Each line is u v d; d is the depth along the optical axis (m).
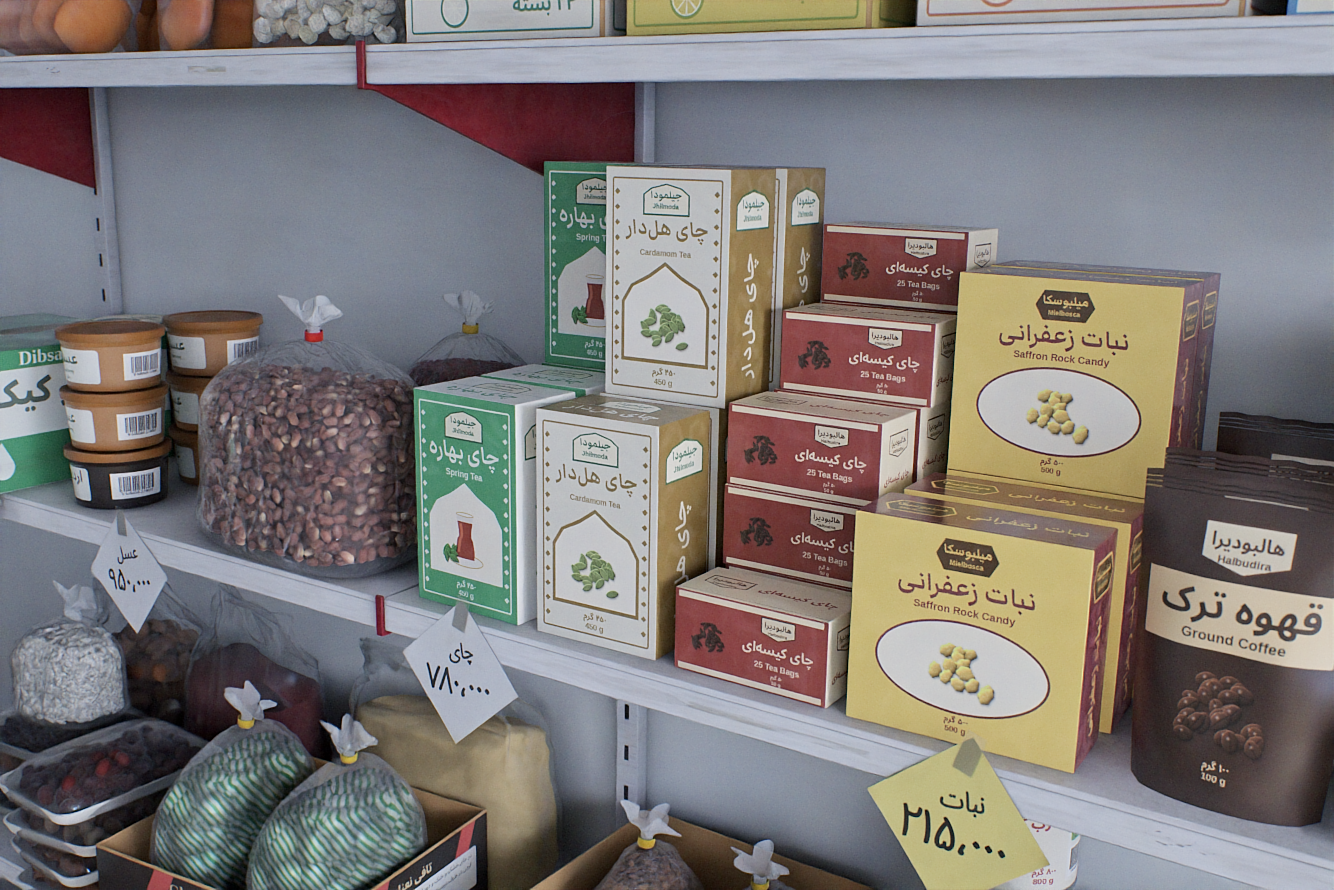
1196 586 0.805
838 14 0.847
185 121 1.787
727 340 1.047
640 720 1.518
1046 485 0.985
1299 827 0.798
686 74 0.901
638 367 1.095
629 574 1.032
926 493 0.957
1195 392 0.999
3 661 2.306
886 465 0.981
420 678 1.152
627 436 1.008
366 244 1.642
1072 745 0.857
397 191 1.597
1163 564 0.822
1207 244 1.105
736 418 1.033
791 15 0.866
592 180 1.193
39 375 1.490
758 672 0.979
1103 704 0.917
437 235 1.574
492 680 1.104
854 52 0.832
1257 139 1.070
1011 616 0.862
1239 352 1.106
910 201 1.242
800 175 1.109
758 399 1.047
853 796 1.395
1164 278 0.966
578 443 1.034
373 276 1.645
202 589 1.954
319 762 1.608
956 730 0.898
